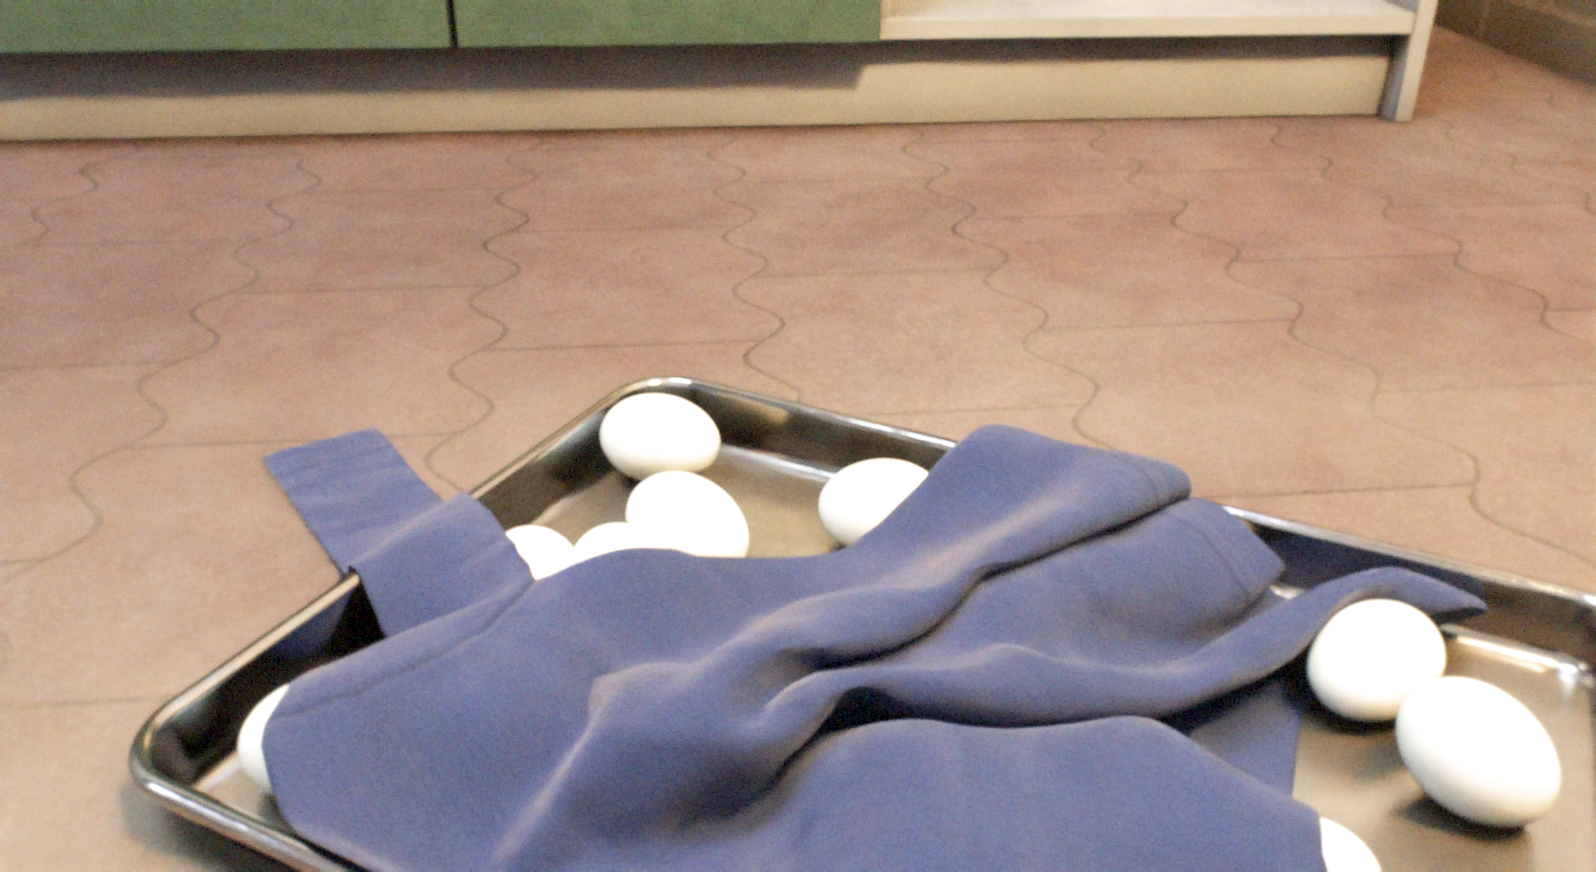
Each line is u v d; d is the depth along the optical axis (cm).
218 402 71.0
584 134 116.7
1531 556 59.7
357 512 60.9
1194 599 51.8
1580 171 111.3
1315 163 112.2
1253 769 46.8
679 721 41.6
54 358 75.4
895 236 95.0
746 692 42.7
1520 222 99.6
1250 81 123.2
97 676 50.9
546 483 61.1
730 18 110.2
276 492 63.0
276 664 48.3
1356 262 91.8
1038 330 80.8
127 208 97.9
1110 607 50.2
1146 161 112.0
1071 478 53.9
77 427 68.3
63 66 110.1
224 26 105.7
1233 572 52.6
